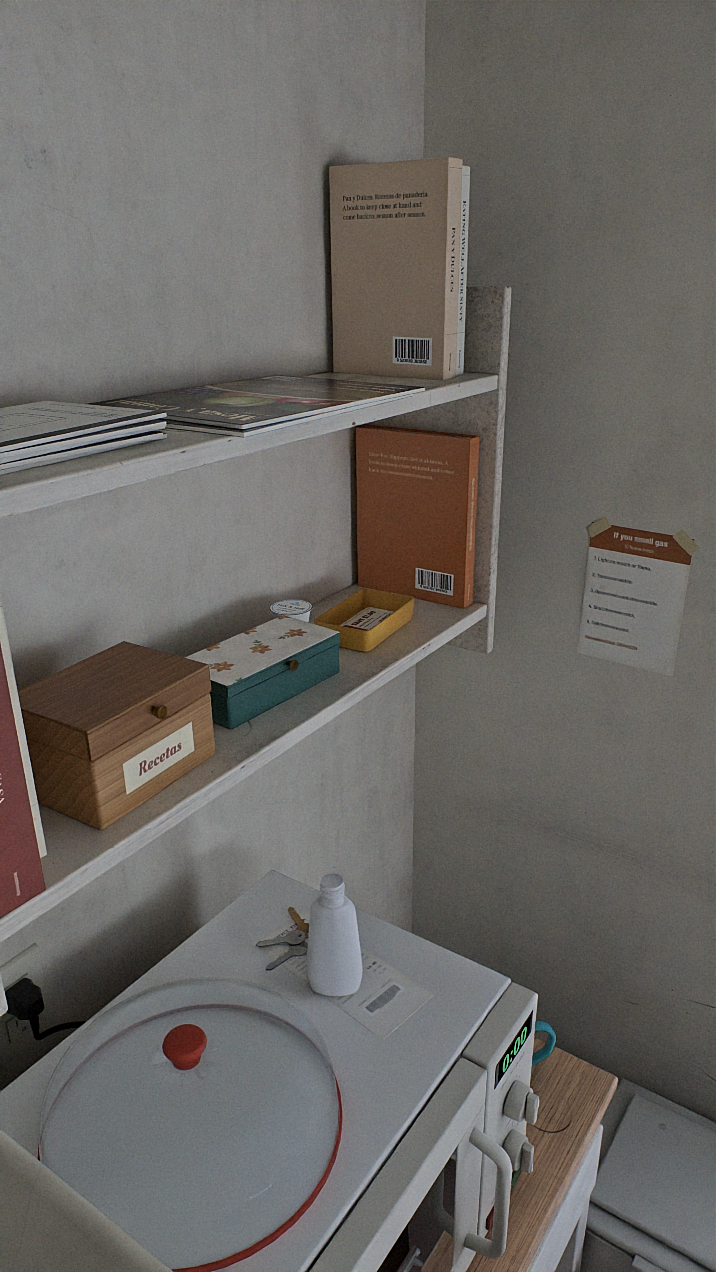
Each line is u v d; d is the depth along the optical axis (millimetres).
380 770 1478
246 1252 669
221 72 888
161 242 872
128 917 1044
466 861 1581
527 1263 941
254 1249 673
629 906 1414
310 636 980
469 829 1552
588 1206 1234
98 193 802
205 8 855
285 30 947
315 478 1159
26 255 758
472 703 1459
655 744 1295
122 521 908
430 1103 795
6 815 622
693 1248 1220
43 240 768
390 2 1078
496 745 1459
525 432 1250
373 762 1452
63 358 809
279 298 1029
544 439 1237
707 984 1379
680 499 1158
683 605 1202
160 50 824
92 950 1006
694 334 1083
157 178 852
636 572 1224
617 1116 1422
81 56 760
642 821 1350
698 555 1169
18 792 626
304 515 1157
